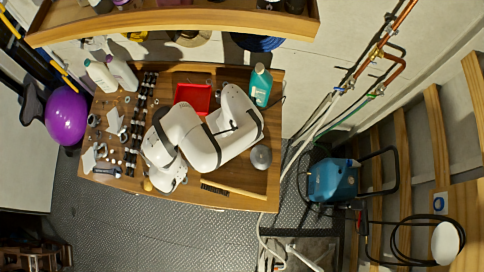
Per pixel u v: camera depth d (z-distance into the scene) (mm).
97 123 880
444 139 657
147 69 947
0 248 627
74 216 1511
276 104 938
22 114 968
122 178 823
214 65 902
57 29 400
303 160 1750
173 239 1540
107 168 830
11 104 964
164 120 470
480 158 436
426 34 516
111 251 1465
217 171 851
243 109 601
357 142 1583
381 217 1134
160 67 929
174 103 897
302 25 411
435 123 725
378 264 1048
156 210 1595
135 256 1475
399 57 609
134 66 922
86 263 1401
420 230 807
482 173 445
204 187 819
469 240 386
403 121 997
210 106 925
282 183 1694
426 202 802
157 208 1600
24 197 1119
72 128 1332
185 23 436
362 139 1624
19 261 813
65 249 1353
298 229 1596
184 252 1517
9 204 915
